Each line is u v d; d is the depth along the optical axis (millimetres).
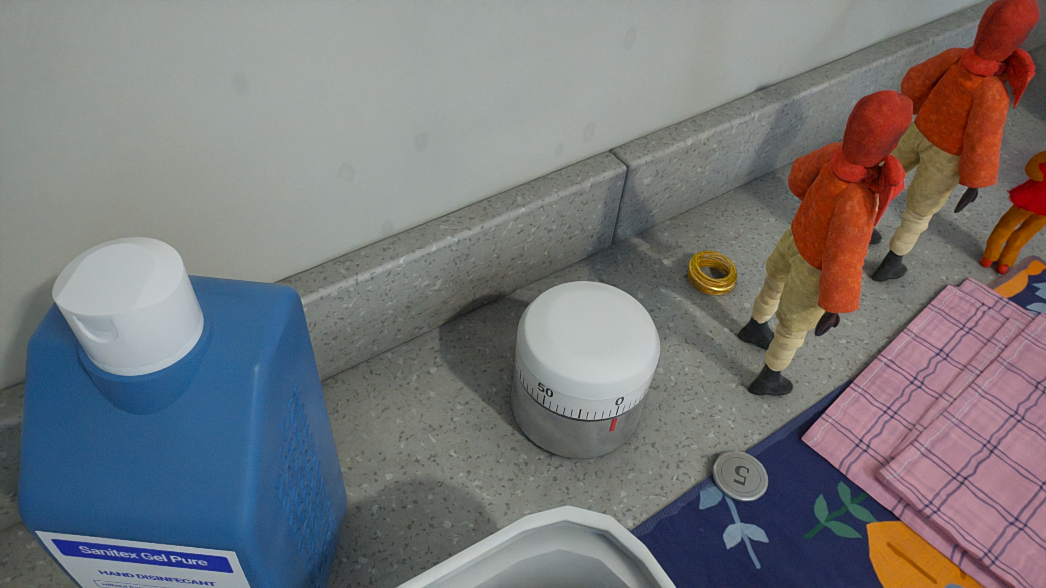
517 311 405
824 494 342
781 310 336
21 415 276
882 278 436
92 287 176
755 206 476
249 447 199
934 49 521
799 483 345
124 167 257
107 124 244
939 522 326
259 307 210
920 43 507
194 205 282
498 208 368
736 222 465
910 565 322
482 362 381
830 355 398
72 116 236
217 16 241
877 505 340
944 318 417
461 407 362
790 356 351
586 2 331
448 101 322
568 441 334
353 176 318
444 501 329
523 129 361
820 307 322
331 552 299
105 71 233
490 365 380
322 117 290
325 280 329
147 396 193
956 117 359
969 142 356
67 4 215
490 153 359
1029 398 380
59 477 199
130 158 256
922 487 339
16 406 278
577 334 315
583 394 306
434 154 338
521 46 325
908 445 358
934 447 357
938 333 409
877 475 341
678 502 335
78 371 198
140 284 178
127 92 241
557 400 314
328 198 318
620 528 245
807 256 310
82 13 218
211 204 287
